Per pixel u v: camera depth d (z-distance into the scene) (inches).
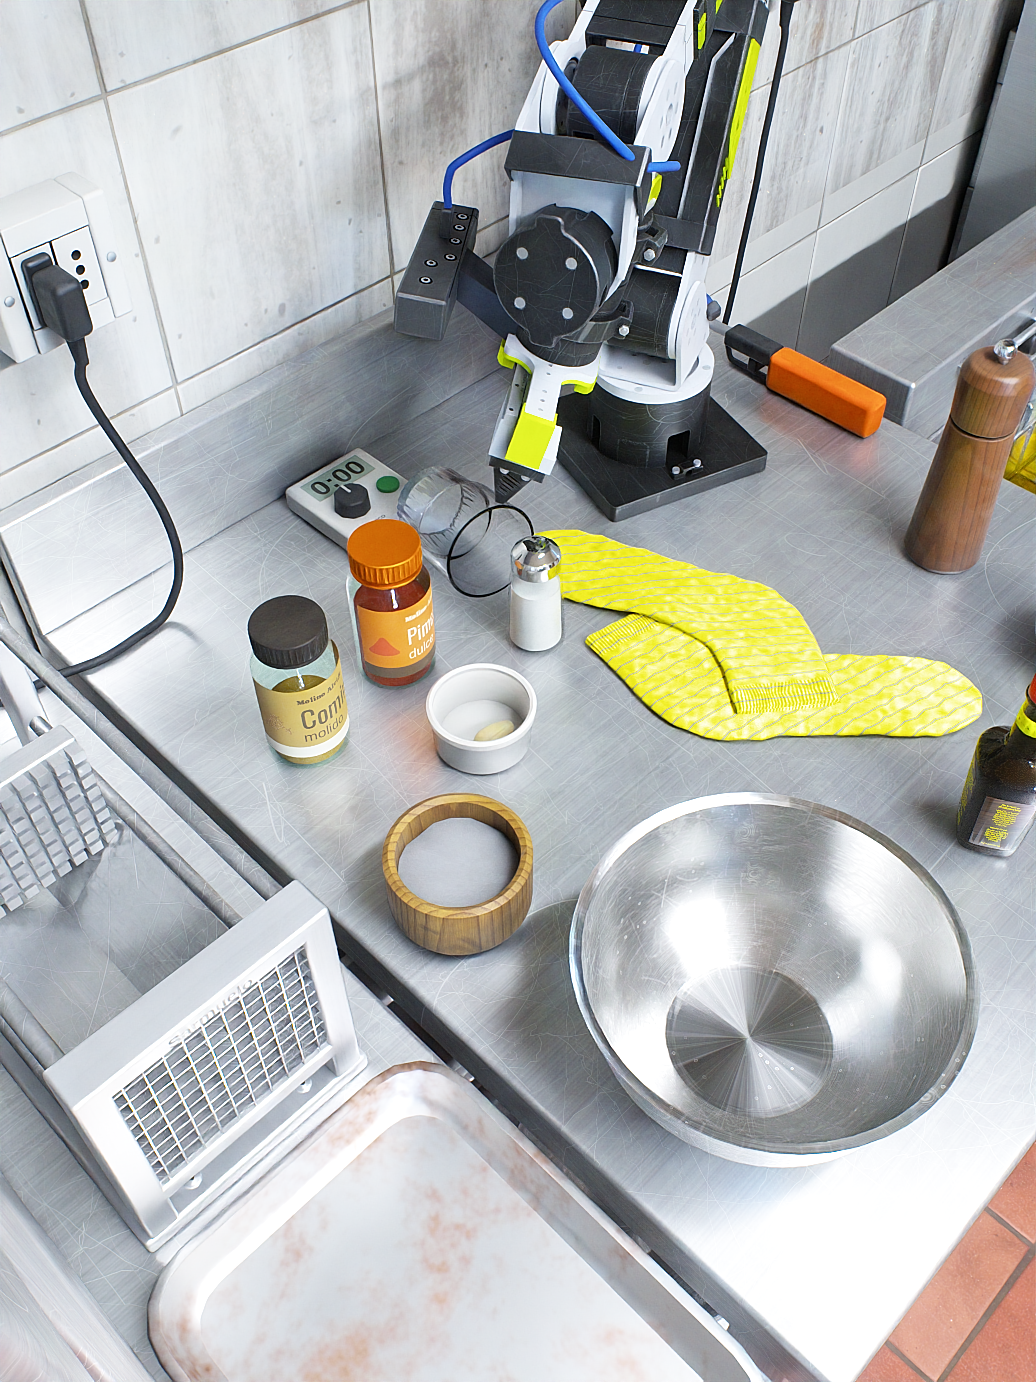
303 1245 24.88
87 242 29.60
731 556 37.77
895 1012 27.03
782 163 51.73
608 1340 23.74
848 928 28.22
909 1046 26.30
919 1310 57.29
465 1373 23.38
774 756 32.84
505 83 38.57
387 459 40.80
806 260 57.34
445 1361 23.52
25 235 28.40
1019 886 30.24
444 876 28.82
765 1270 24.59
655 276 35.93
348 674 34.75
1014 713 33.75
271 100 33.03
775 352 42.35
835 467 40.45
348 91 34.61
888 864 26.90
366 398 39.93
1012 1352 56.17
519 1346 23.68
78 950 26.85
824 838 27.68
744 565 37.51
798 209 54.52
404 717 33.75
